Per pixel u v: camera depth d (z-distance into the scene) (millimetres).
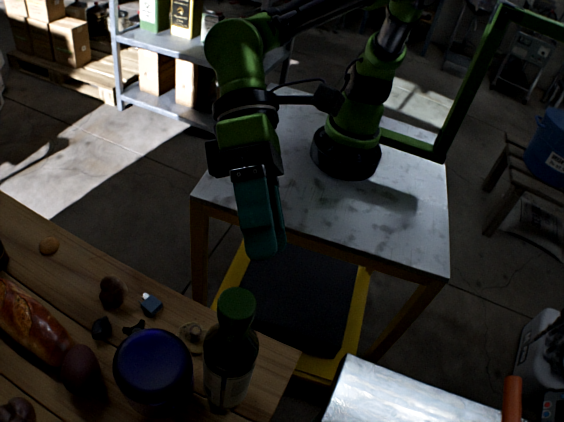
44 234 685
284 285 1349
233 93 368
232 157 358
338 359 1281
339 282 1391
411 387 525
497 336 1590
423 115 2934
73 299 605
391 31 598
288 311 1278
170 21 2234
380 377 533
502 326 1632
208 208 794
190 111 2249
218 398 473
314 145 897
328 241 754
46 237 668
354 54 3590
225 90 384
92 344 557
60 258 656
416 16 545
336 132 842
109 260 673
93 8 2689
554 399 1050
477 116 3134
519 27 3165
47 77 2530
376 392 515
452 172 2443
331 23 4182
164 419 499
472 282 1802
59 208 1738
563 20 3551
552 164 1727
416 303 805
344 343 1328
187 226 1792
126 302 621
